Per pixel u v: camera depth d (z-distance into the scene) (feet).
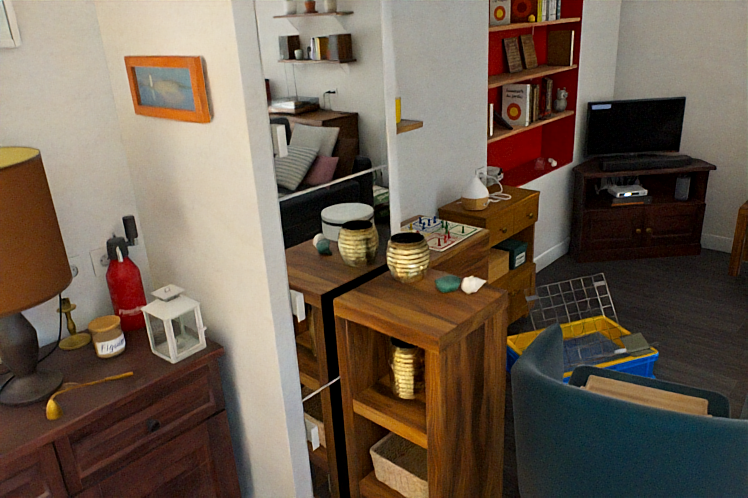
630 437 4.776
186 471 5.567
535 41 12.668
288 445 5.537
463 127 10.075
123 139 5.893
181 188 5.414
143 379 5.057
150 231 6.114
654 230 13.304
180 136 5.151
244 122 4.473
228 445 5.870
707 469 4.722
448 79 9.503
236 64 4.325
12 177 4.148
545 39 12.951
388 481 5.953
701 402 6.335
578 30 12.443
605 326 10.160
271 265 4.924
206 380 5.543
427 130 9.387
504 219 9.763
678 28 12.901
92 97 5.620
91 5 5.444
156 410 5.199
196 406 5.518
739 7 12.054
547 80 12.250
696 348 10.029
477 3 9.638
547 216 13.061
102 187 5.867
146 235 6.206
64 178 5.590
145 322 5.350
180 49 4.748
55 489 4.666
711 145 13.165
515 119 11.883
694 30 12.710
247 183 4.689
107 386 4.990
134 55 5.136
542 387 5.331
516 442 6.201
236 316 5.452
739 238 12.147
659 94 13.562
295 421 5.527
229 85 4.458
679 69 13.132
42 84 5.288
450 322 4.916
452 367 4.942
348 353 5.527
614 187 13.428
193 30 4.552
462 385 5.131
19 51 5.104
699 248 13.466
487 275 8.962
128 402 4.900
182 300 5.280
